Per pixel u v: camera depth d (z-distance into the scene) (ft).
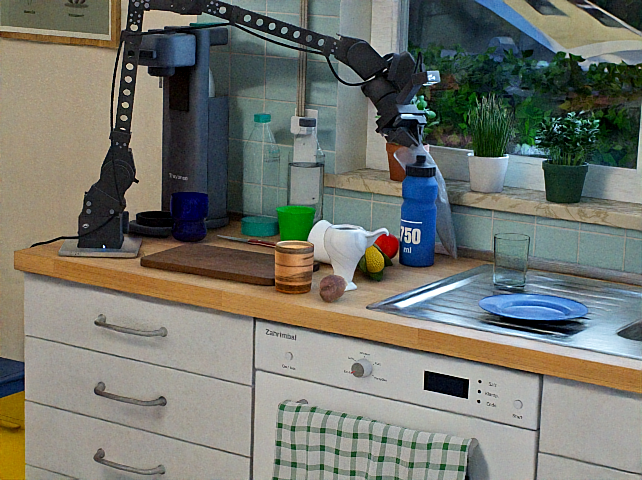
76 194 13.078
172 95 11.582
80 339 10.676
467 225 11.087
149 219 11.421
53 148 13.144
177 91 11.545
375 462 9.198
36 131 13.222
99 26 12.623
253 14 10.662
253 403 9.966
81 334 10.664
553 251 10.749
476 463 9.101
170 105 11.609
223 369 10.030
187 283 10.004
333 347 9.520
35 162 13.280
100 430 10.698
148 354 10.360
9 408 12.312
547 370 8.668
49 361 10.867
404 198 10.676
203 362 10.112
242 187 12.123
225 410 10.071
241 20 10.663
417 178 10.611
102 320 10.493
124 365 10.491
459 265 10.807
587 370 8.534
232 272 10.120
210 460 10.200
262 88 11.884
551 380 8.756
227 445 10.104
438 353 9.151
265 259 10.542
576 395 8.684
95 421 10.711
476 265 10.825
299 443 9.519
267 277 10.011
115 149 10.758
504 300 9.644
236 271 10.152
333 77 11.521
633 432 8.528
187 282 10.031
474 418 9.074
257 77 11.894
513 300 9.665
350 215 11.615
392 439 9.142
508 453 8.975
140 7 10.506
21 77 13.226
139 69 12.513
